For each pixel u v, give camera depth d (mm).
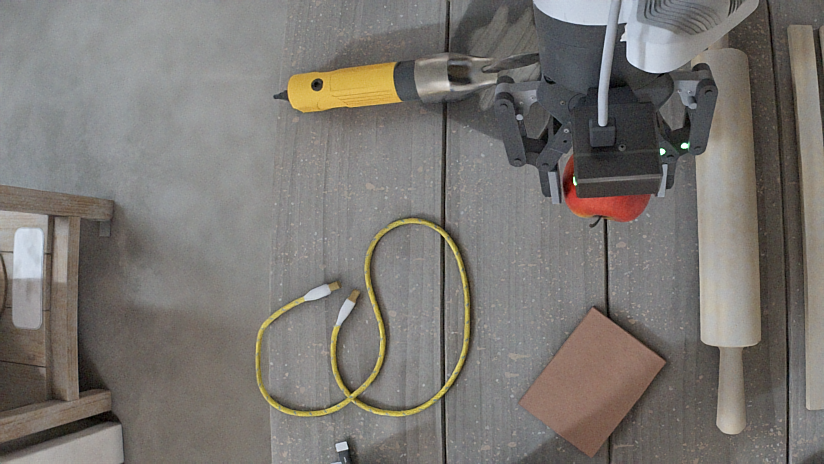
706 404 509
